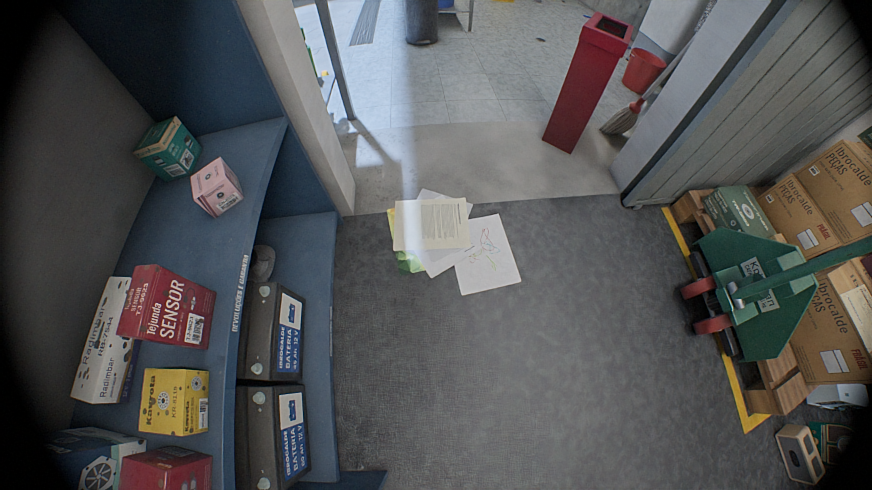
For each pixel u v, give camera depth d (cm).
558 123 112.4
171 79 37.5
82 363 20.4
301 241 84.2
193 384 24.2
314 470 51.3
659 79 90.5
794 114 57.3
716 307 71.0
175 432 19.8
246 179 44.3
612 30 89.8
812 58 37.5
